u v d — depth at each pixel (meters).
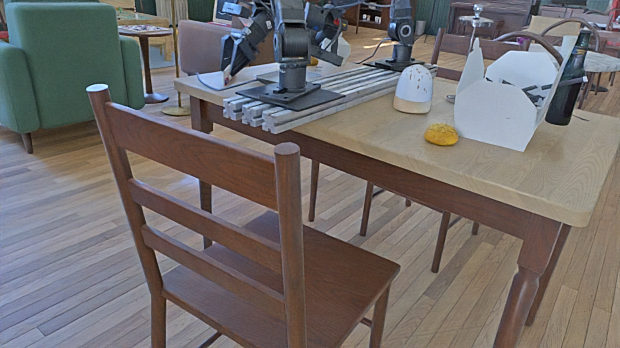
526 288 0.819
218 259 0.971
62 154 2.494
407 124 1.026
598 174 0.827
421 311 1.526
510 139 0.909
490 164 0.834
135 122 0.627
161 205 0.698
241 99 0.972
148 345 1.308
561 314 1.567
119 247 1.737
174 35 3.114
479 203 0.839
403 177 0.928
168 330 1.366
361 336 1.401
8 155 2.431
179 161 0.610
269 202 0.539
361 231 1.928
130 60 2.714
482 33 8.353
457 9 8.502
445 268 1.766
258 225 1.111
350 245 1.059
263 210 2.082
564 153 0.920
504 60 1.059
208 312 0.822
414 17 9.394
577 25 3.054
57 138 2.700
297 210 0.522
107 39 2.564
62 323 1.364
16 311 1.397
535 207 0.726
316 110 1.008
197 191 2.208
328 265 0.980
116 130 0.668
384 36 8.553
